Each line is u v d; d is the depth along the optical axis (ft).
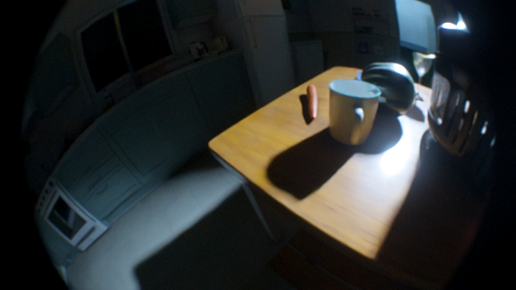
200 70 3.830
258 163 0.736
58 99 1.237
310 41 6.796
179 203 3.468
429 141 0.488
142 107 3.044
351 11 6.143
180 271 1.964
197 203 3.394
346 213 0.428
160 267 1.986
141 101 2.988
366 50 6.859
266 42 4.599
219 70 4.270
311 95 1.085
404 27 5.428
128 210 3.405
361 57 7.991
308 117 0.975
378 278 0.559
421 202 0.305
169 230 2.808
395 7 3.436
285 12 7.100
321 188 0.541
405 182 0.410
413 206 0.317
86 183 2.090
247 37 4.072
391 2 3.398
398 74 0.536
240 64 4.667
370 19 5.441
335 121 0.672
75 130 2.370
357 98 0.508
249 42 4.174
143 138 3.327
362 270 0.700
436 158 0.390
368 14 5.017
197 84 3.939
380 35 5.330
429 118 0.446
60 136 1.760
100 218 2.464
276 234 2.102
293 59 6.883
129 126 2.919
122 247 2.256
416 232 0.237
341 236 0.370
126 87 3.627
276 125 0.979
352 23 6.766
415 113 0.719
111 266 1.605
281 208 0.556
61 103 1.557
